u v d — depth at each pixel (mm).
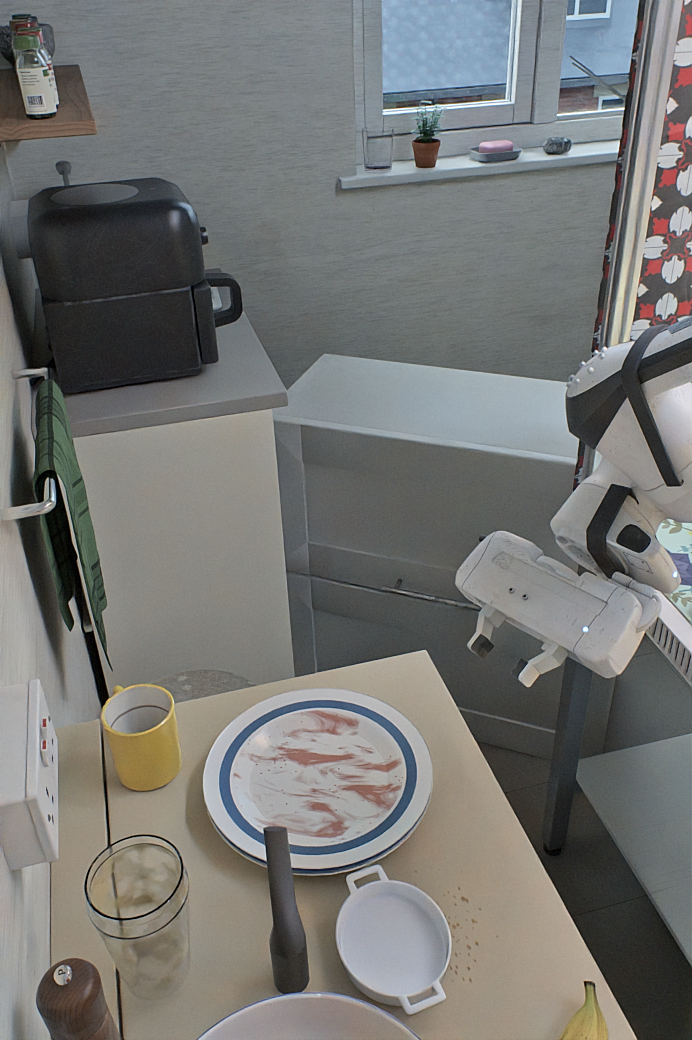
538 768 2001
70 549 1363
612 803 1633
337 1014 733
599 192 2386
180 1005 826
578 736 1628
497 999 821
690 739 1755
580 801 1922
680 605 1168
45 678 1161
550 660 822
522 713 1980
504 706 1988
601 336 1240
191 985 841
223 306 1965
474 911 894
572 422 790
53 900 921
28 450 1416
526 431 1720
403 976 836
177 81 1980
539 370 2628
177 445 1582
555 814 1737
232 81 2009
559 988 828
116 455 1561
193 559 1718
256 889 923
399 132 2288
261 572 1777
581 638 801
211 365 1692
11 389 1344
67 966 672
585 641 797
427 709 1129
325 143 2132
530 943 865
